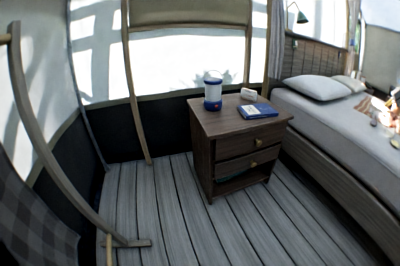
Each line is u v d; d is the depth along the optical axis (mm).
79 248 321
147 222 681
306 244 490
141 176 1012
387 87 1451
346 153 560
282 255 472
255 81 1216
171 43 892
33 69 329
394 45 1065
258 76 1206
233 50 1041
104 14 658
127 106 956
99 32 691
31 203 110
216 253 537
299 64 1180
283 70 1141
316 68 1289
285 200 806
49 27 400
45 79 435
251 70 1160
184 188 944
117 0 650
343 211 590
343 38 1461
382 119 603
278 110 761
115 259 412
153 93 971
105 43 736
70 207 431
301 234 565
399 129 446
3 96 149
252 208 788
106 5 637
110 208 713
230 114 724
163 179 1006
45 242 81
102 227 380
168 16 748
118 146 1034
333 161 649
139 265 423
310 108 813
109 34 723
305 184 894
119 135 1006
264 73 1089
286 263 421
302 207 728
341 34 1414
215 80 707
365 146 451
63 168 496
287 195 839
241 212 769
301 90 954
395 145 333
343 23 1352
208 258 511
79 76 741
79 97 750
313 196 783
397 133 423
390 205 219
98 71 784
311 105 827
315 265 346
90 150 866
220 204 830
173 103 1049
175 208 795
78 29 618
